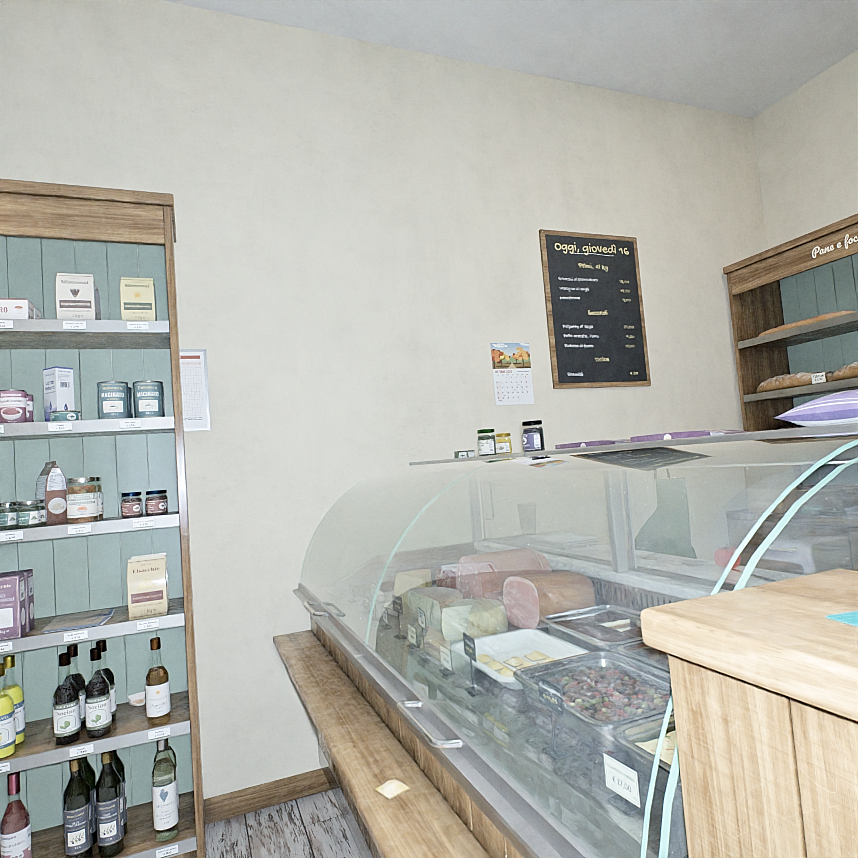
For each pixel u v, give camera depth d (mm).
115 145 2299
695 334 3320
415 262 2726
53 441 2125
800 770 446
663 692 1159
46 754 1769
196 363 2331
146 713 2019
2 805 1984
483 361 2813
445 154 2831
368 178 2675
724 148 3528
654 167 3312
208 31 2467
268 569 2376
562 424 2947
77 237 1917
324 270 2564
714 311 3388
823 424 1022
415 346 2691
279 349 2465
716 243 3439
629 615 1689
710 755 525
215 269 2398
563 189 3069
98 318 2026
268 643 2353
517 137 2990
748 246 3533
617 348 3088
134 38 2357
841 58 3126
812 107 3296
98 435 2141
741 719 493
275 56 2563
